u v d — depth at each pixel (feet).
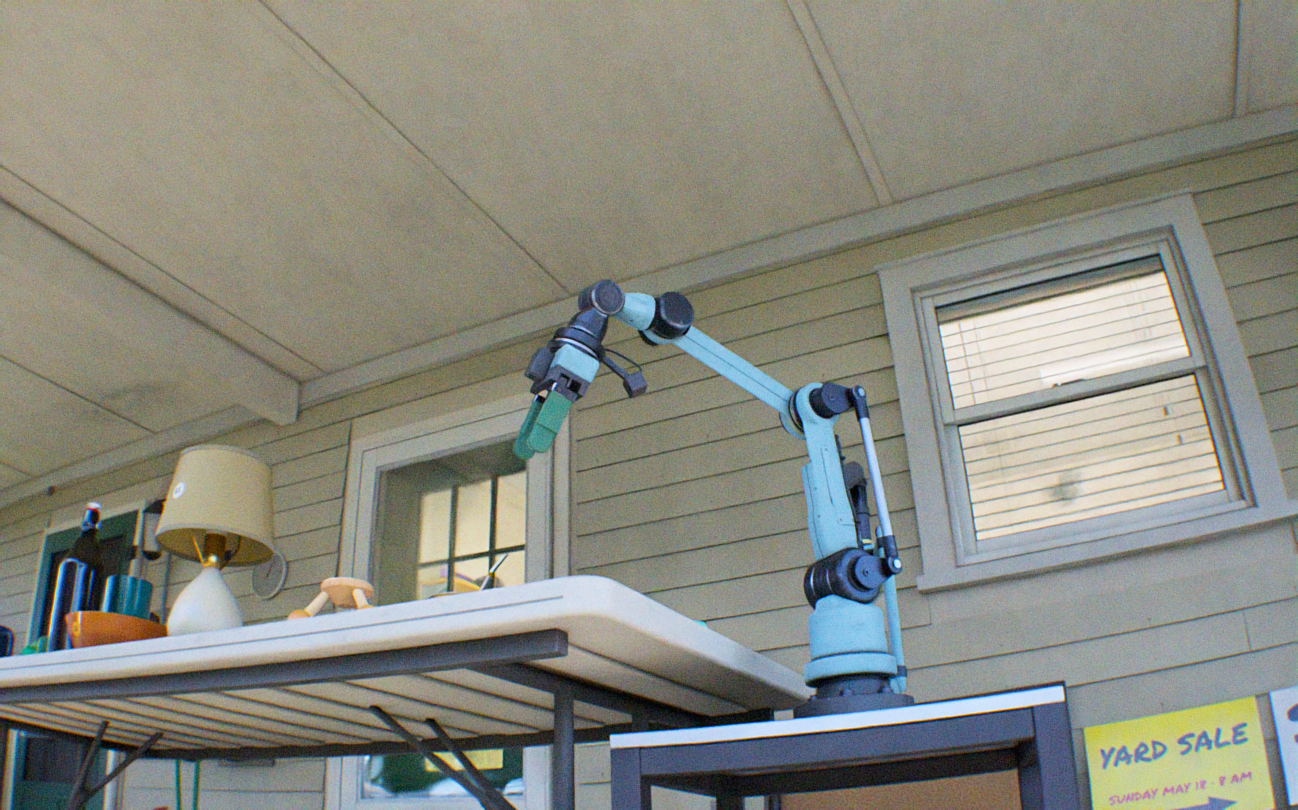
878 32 8.028
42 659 4.322
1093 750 7.423
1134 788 7.094
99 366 12.740
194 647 3.809
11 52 7.387
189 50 7.740
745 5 7.751
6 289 10.801
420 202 10.001
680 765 3.332
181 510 4.391
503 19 7.793
